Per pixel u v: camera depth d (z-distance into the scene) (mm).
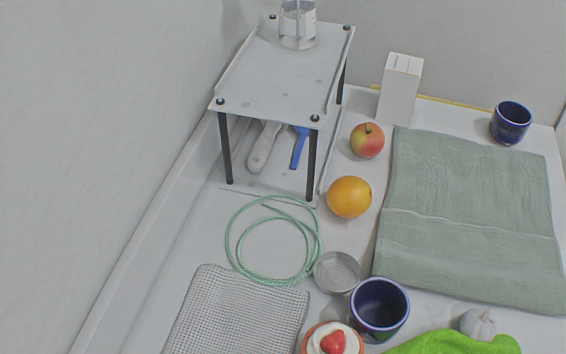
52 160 384
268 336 564
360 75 1195
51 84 360
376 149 750
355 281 622
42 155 369
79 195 437
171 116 611
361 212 665
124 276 528
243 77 658
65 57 370
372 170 765
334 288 613
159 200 604
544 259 624
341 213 666
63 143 395
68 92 386
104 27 415
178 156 660
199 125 705
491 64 1055
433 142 797
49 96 362
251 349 558
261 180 744
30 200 364
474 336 533
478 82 1103
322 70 671
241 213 704
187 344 553
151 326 576
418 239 650
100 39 414
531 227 673
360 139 748
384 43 1105
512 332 565
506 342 545
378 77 1184
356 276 626
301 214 703
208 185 742
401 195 716
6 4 286
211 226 687
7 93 311
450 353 547
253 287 612
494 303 584
